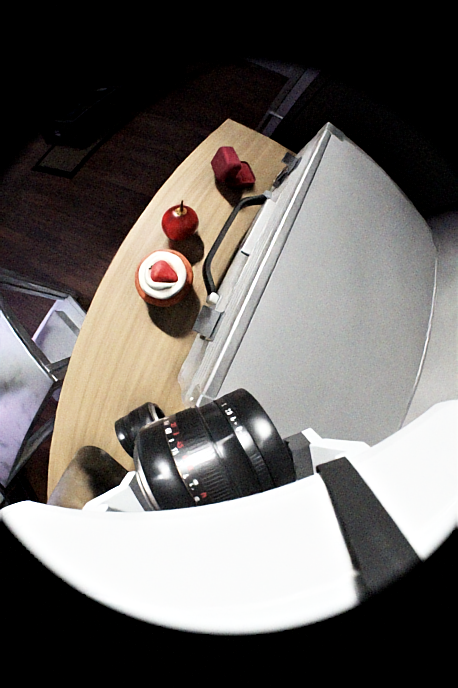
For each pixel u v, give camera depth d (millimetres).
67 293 808
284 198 204
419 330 238
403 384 234
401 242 219
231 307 202
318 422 198
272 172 345
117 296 302
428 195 285
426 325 244
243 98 1037
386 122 188
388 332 217
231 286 243
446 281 308
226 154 252
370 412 219
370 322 207
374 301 207
